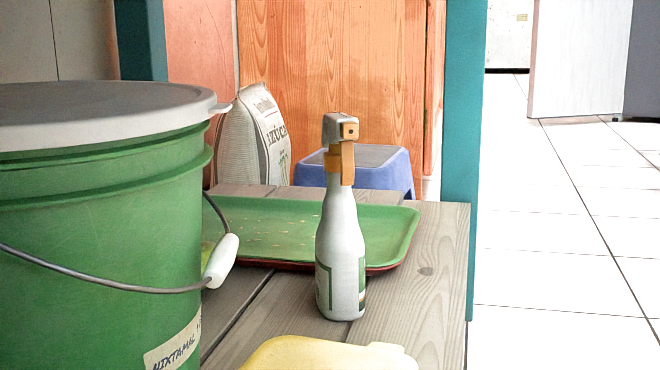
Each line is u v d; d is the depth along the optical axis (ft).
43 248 1.348
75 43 3.774
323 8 6.021
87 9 3.875
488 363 3.517
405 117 6.110
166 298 1.595
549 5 10.298
